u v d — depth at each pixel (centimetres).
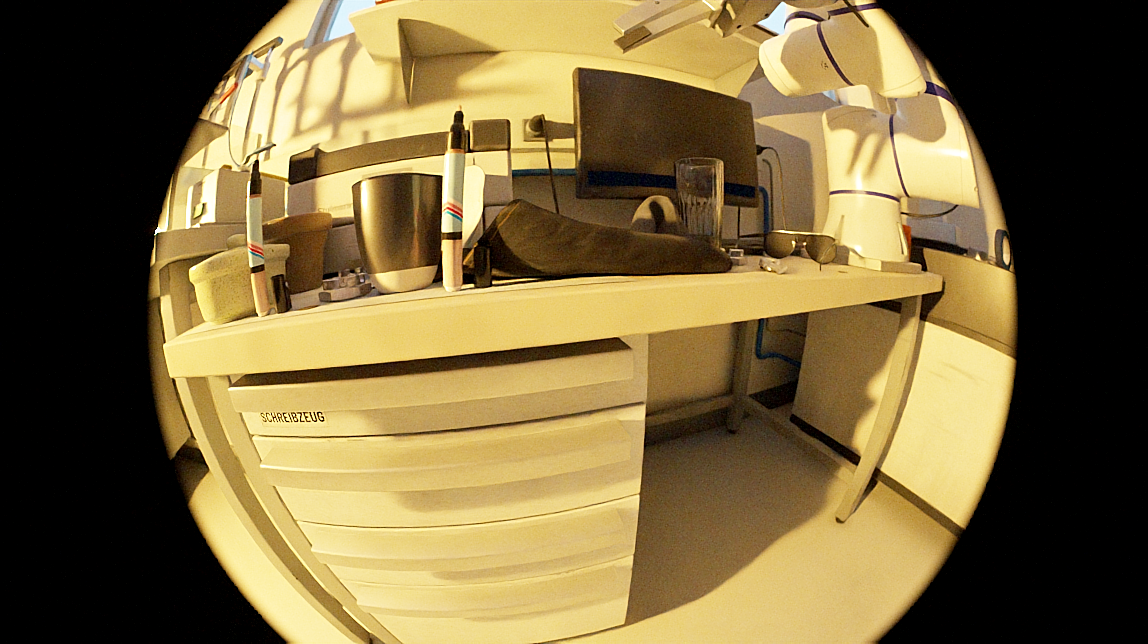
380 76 66.6
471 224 38.2
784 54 28.1
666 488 97.4
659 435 121.2
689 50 73.8
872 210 40.1
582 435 27.8
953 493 36.9
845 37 18.4
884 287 32.7
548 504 30.8
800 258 54.0
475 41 66.1
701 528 78.9
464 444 26.4
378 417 24.2
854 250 43.3
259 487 21.9
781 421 97.2
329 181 36.7
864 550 52.4
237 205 30.0
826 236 42.1
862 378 80.4
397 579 28.7
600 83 65.5
